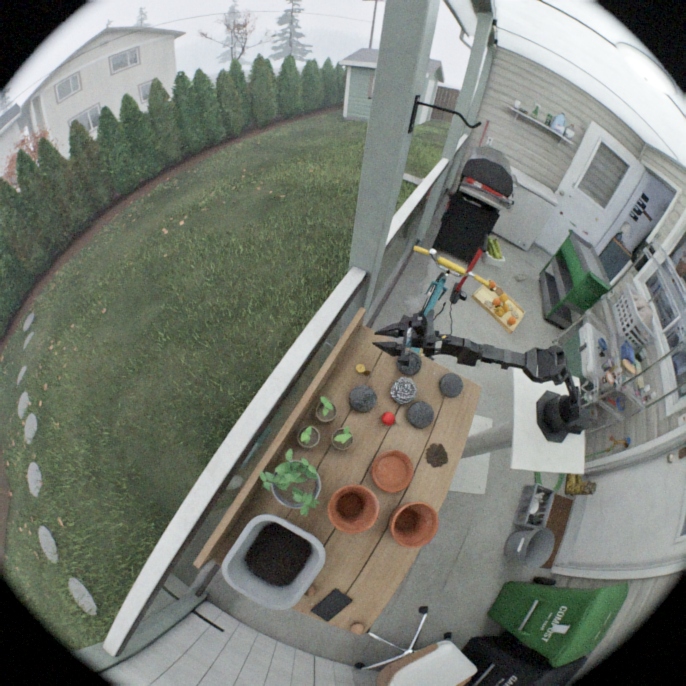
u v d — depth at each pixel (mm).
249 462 1353
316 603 427
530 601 610
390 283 2155
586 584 515
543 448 668
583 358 1455
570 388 554
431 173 1379
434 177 1348
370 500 531
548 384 801
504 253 2619
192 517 426
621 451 988
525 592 706
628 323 1098
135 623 196
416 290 2140
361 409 713
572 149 1712
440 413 741
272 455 566
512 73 1433
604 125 1134
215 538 437
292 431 646
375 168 547
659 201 1121
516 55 1188
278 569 459
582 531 978
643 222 1533
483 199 1544
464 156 2693
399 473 637
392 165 520
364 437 692
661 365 836
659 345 901
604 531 764
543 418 718
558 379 517
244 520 540
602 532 776
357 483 623
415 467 653
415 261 2337
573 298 1738
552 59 778
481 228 1998
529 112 1720
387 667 444
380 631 810
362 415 725
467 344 644
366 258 801
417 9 185
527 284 2380
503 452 1458
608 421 1281
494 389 1708
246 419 567
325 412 640
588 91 922
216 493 476
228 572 390
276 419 1508
